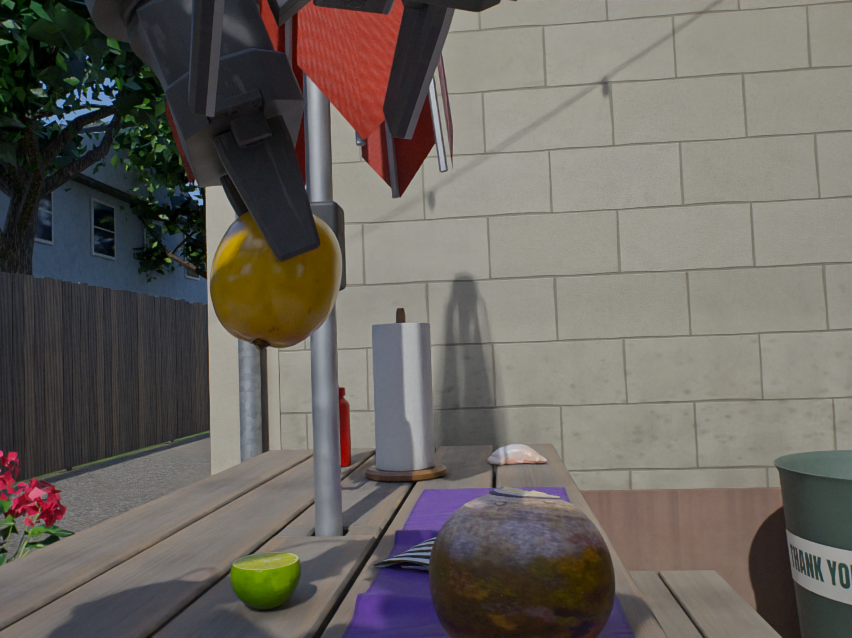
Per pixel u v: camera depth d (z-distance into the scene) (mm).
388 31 897
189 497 1298
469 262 2361
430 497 1210
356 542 939
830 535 1667
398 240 2387
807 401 2237
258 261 331
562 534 552
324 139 1021
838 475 2024
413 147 1167
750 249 2277
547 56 2370
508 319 2339
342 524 1004
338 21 872
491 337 2342
